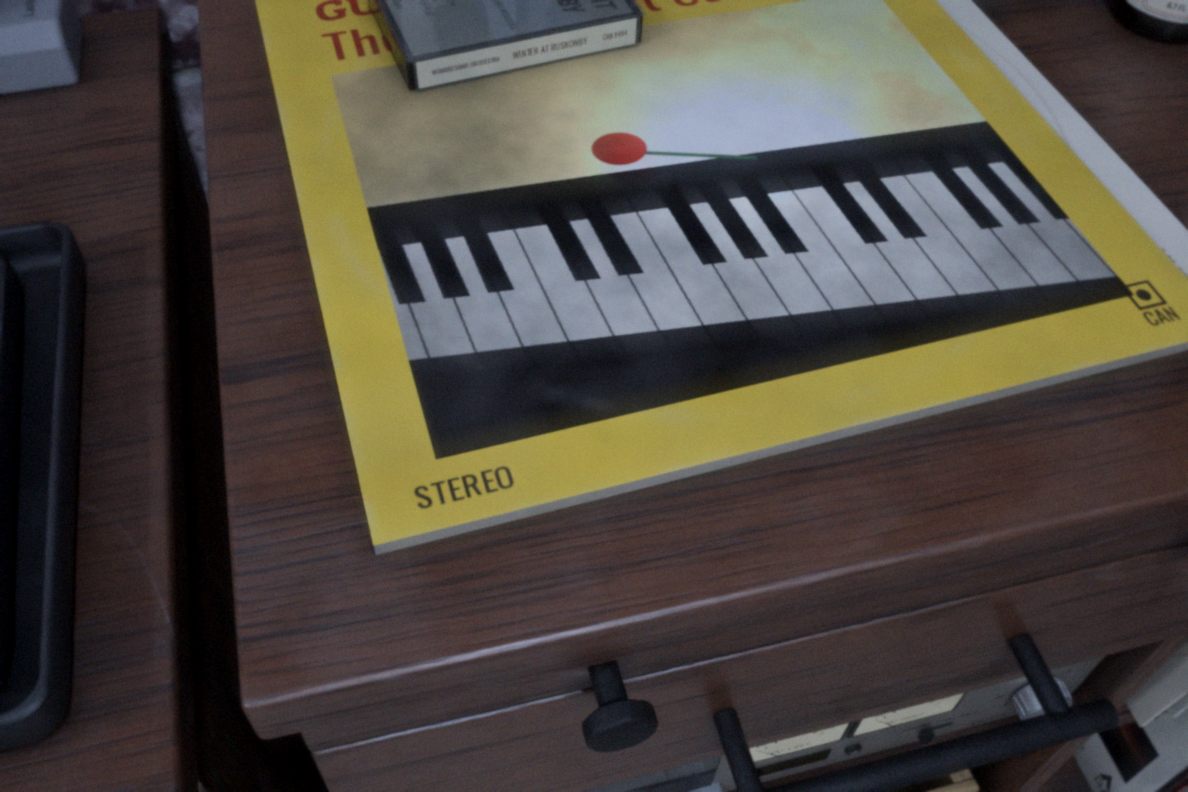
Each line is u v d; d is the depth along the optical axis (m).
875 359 0.381
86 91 0.523
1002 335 0.389
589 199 0.429
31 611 0.347
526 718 0.376
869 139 0.457
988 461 0.361
